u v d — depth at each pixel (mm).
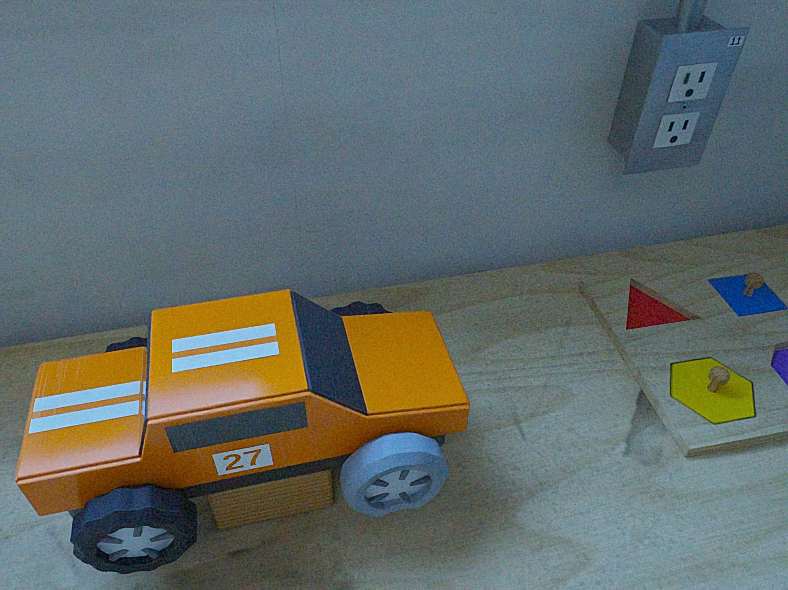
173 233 518
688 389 483
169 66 432
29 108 428
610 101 534
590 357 521
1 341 548
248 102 461
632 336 524
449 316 555
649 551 402
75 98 431
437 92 491
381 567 394
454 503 426
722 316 541
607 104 535
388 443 355
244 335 359
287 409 333
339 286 598
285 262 565
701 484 437
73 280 525
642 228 643
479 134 525
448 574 391
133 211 497
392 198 547
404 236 577
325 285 593
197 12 414
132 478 341
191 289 560
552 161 561
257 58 442
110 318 560
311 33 439
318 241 558
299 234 548
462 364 515
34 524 413
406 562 396
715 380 470
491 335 539
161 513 333
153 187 487
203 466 349
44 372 375
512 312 559
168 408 322
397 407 363
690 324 534
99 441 340
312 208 534
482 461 449
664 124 504
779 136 605
